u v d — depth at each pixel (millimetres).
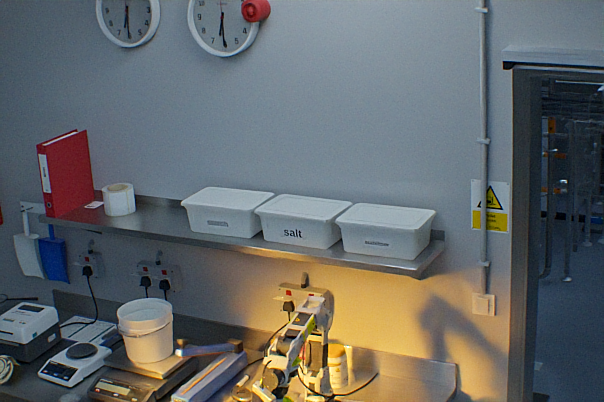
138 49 3811
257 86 3608
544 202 8199
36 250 4324
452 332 3551
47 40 4022
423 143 3368
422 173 3406
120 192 3887
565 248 6528
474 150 3286
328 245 3431
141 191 4034
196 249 3992
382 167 3472
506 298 3404
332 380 3641
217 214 3595
